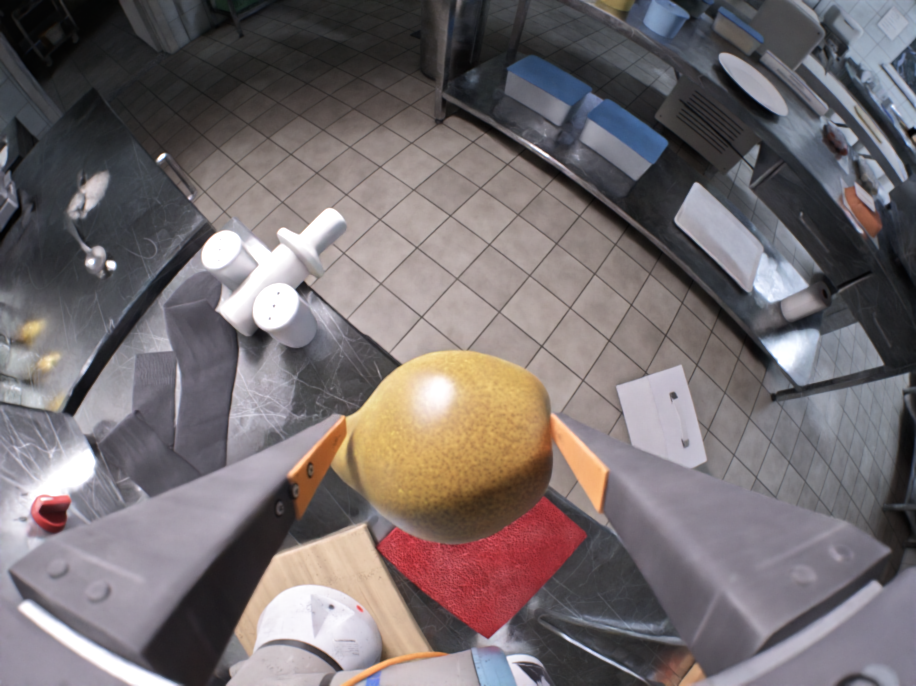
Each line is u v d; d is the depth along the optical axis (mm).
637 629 327
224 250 319
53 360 316
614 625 328
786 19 723
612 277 1426
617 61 1928
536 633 319
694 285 1478
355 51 1665
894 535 1273
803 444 1347
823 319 1370
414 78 1628
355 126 1494
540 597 332
